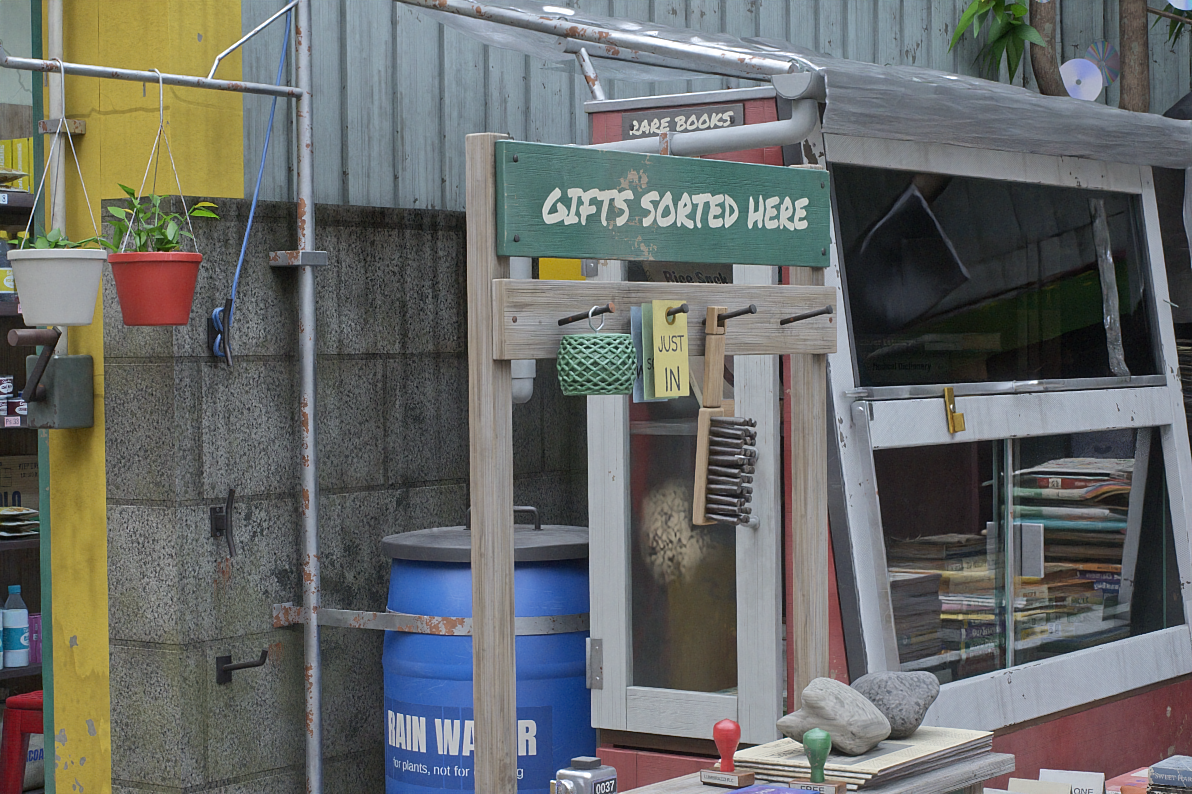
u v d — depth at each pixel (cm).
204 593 358.0
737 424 263.2
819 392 289.9
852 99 317.0
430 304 399.0
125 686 360.8
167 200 353.0
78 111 364.0
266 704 368.4
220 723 360.6
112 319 360.6
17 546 624.5
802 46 516.9
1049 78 594.8
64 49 365.5
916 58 556.8
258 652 367.0
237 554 363.5
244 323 364.6
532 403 420.8
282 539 371.2
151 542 356.7
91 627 365.0
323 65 398.0
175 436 353.3
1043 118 360.1
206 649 358.3
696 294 266.1
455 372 404.1
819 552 289.9
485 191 240.2
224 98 361.1
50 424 358.2
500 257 241.2
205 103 358.0
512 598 242.8
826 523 291.2
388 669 363.1
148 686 357.9
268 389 368.7
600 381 240.3
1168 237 496.6
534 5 440.6
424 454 397.8
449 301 402.8
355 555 384.4
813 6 520.5
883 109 326.6
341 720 381.9
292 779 373.0
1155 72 683.7
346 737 382.8
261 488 367.5
